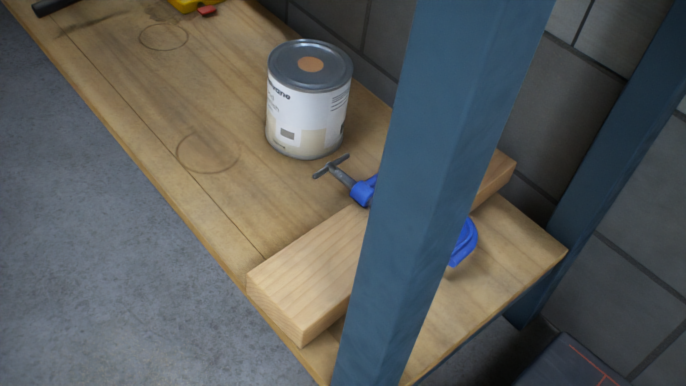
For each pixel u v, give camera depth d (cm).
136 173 101.1
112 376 77.0
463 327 64.8
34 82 113.8
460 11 25.5
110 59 89.2
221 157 78.0
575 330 86.8
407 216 34.9
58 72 116.6
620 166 64.0
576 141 73.0
